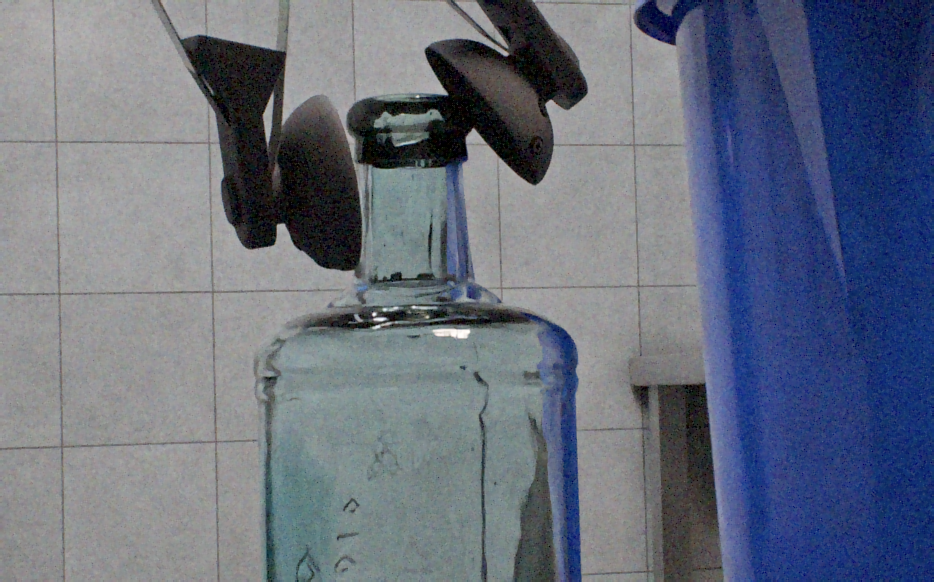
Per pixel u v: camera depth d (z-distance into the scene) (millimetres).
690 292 3063
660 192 3060
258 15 2924
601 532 3010
